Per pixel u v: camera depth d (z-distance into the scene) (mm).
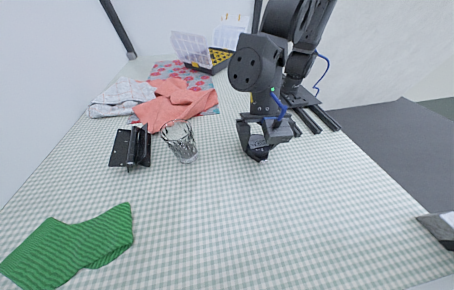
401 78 1613
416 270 206
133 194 285
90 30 560
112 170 323
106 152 359
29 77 341
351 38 1105
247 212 260
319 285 196
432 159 1308
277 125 201
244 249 224
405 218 252
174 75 668
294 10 177
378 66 1396
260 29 211
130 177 311
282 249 223
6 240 234
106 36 653
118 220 237
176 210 264
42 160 341
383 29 1099
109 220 240
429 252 219
